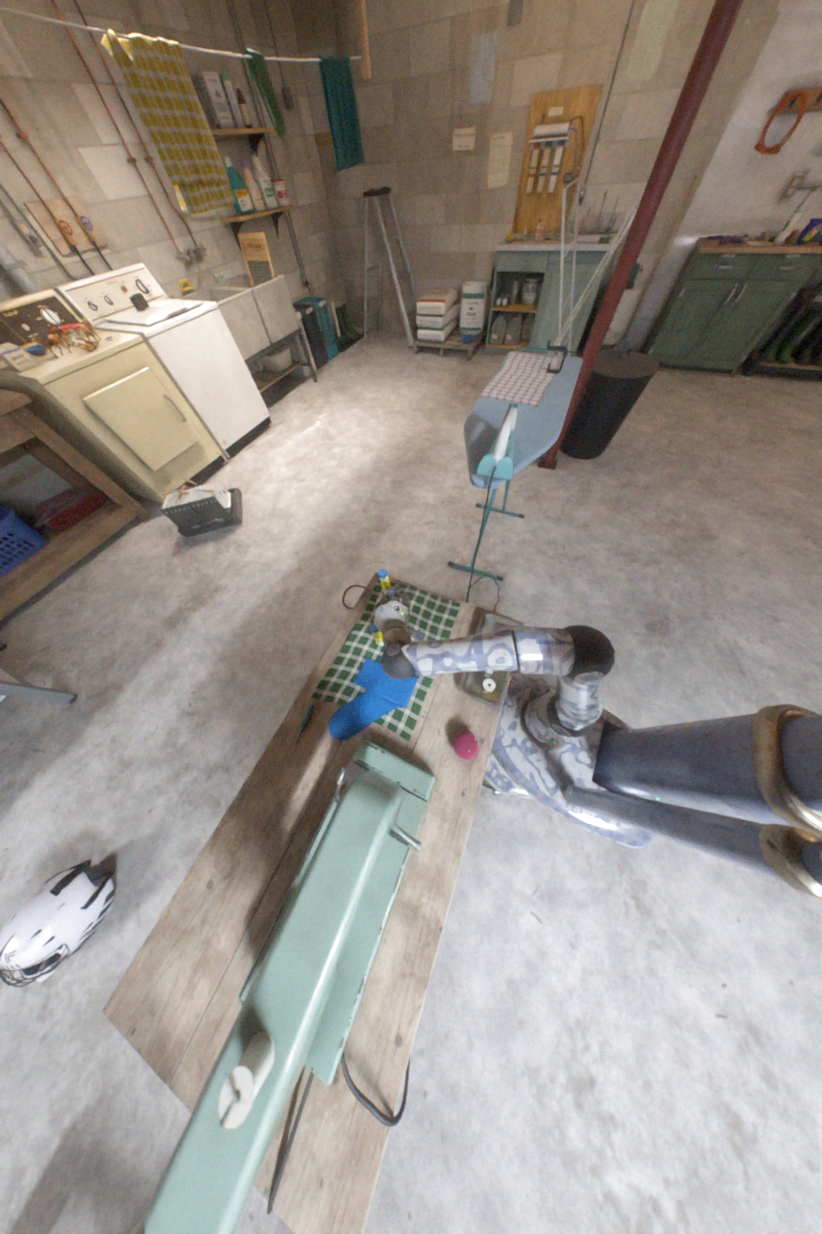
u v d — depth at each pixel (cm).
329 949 28.7
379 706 66.2
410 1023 42.4
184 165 118.1
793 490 198.9
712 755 47.3
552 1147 75.7
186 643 162.5
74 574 196.0
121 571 195.0
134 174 201.2
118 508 206.6
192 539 207.7
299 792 58.6
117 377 175.0
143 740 136.0
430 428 269.5
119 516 207.5
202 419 227.5
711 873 101.2
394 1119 38.0
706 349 282.1
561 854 106.1
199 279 252.3
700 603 157.2
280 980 27.7
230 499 213.6
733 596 158.3
